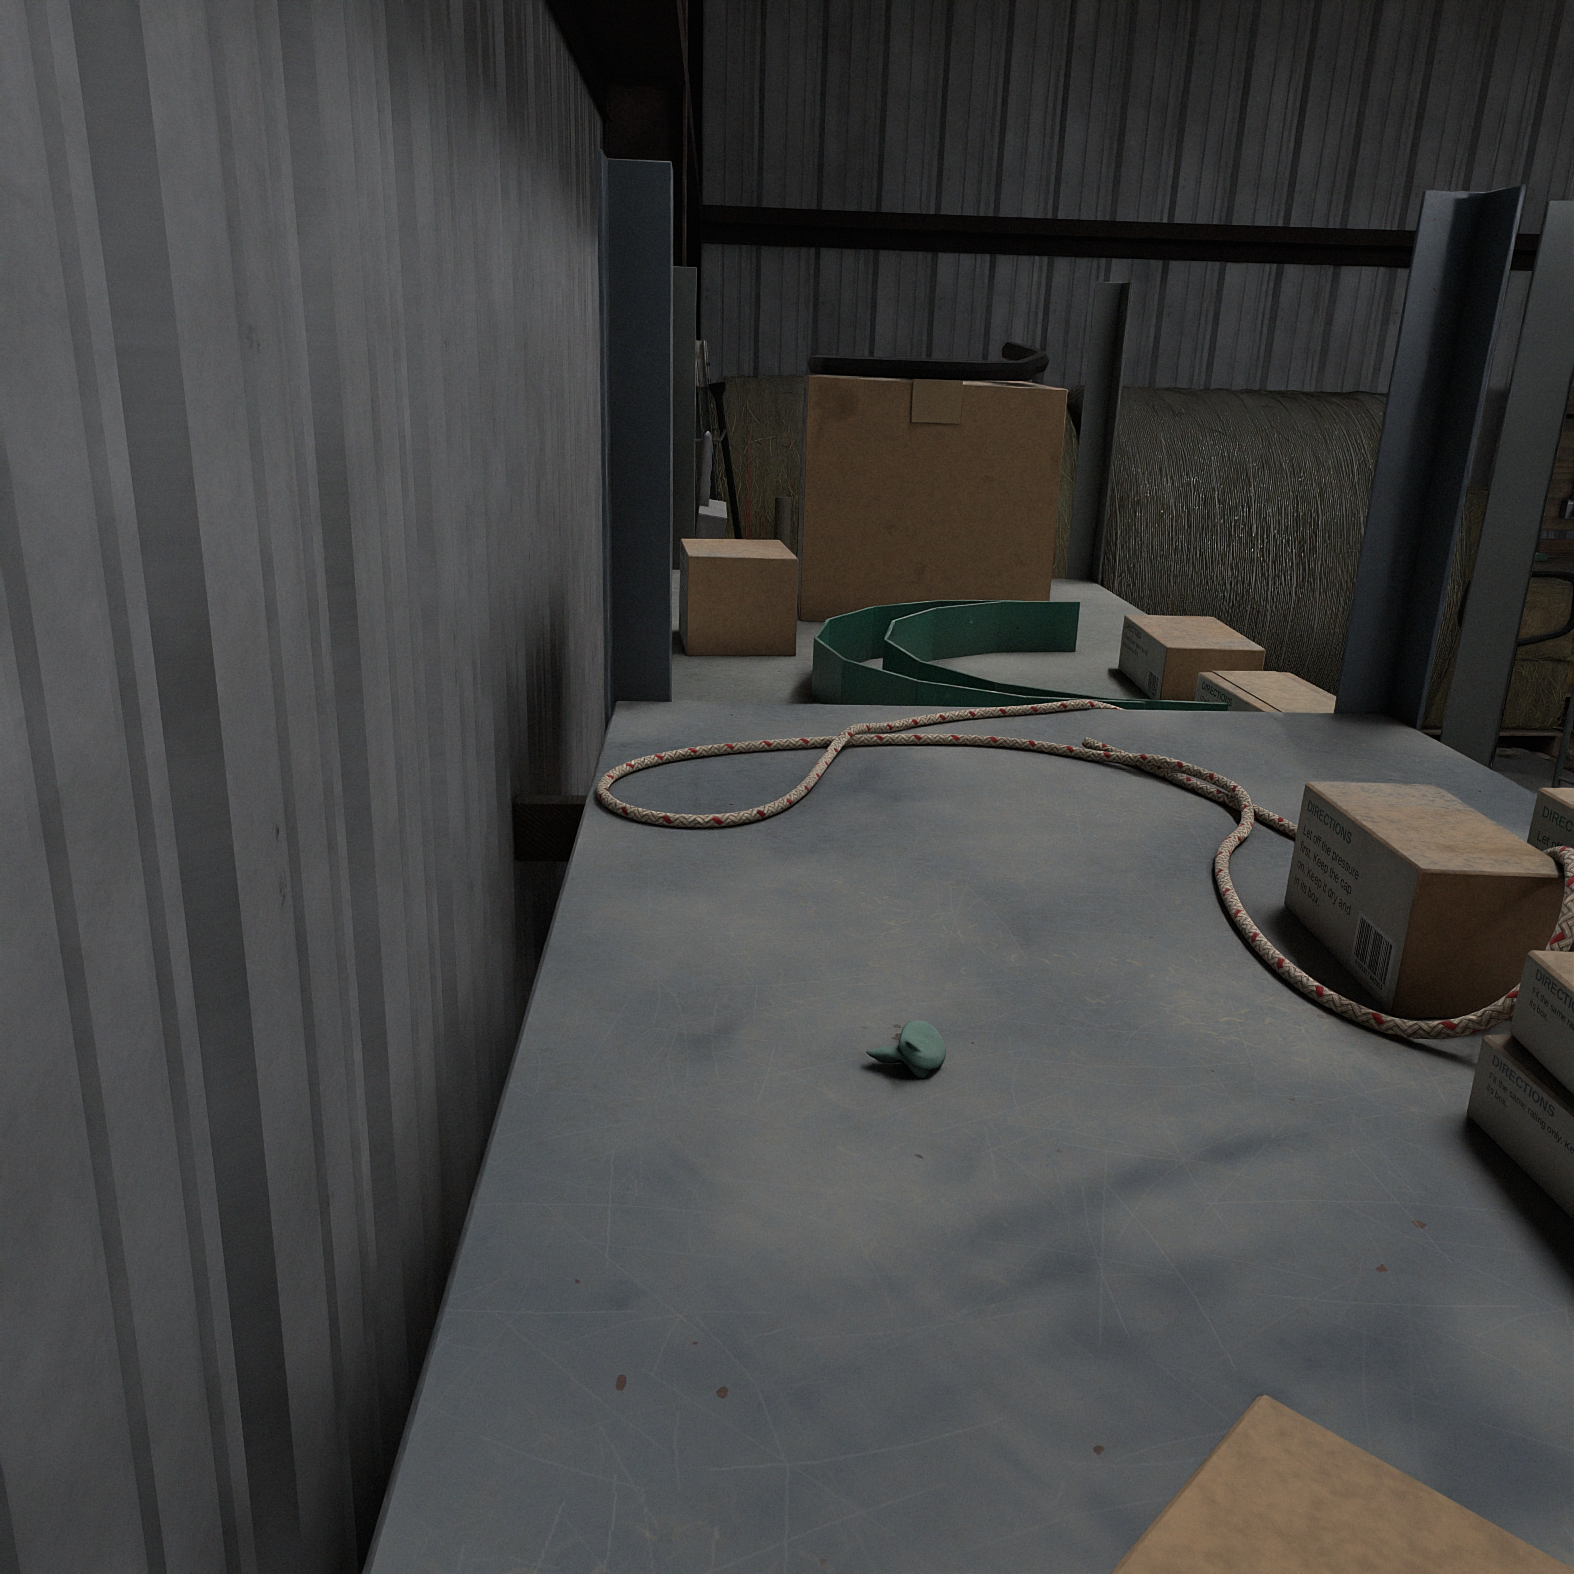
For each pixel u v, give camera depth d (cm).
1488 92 681.3
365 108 105.9
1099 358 160.2
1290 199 692.8
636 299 69.2
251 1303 86.8
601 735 341.0
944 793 61.4
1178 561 547.2
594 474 310.2
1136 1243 30.5
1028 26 660.0
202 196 72.6
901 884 50.7
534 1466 24.0
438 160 133.5
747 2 649.9
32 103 55.8
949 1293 28.7
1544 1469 24.8
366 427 106.8
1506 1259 30.5
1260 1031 40.4
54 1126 57.5
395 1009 119.3
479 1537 22.5
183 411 70.5
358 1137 107.7
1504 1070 34.6
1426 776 66.5
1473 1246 30.9
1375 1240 31.0
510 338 184.4
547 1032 38.9
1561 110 686.3
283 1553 93.6
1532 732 658.0
